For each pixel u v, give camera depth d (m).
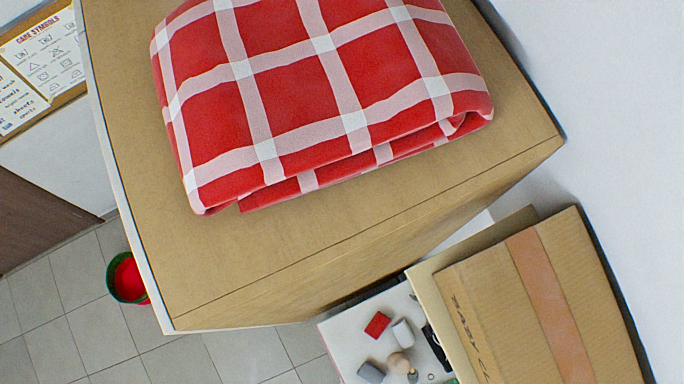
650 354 0.550
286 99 0.501
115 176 0.555
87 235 2.530
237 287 0.520
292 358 2.379
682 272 0.440
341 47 0.513
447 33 0.536
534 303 0.566
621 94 0.443
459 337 0.696
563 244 0.589
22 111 1.357
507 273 0.578
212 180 0.484
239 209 0.544
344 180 0.550
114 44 0.605
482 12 0.640
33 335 2.350
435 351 1.524
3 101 1.253
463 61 0.516
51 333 2.361
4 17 0.991
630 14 0.374
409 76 0.489
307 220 0.541
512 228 0.746
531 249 0.585
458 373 0.684
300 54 0.516
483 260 0.583
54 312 2.397
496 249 0.587
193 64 0.514
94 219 2.450
